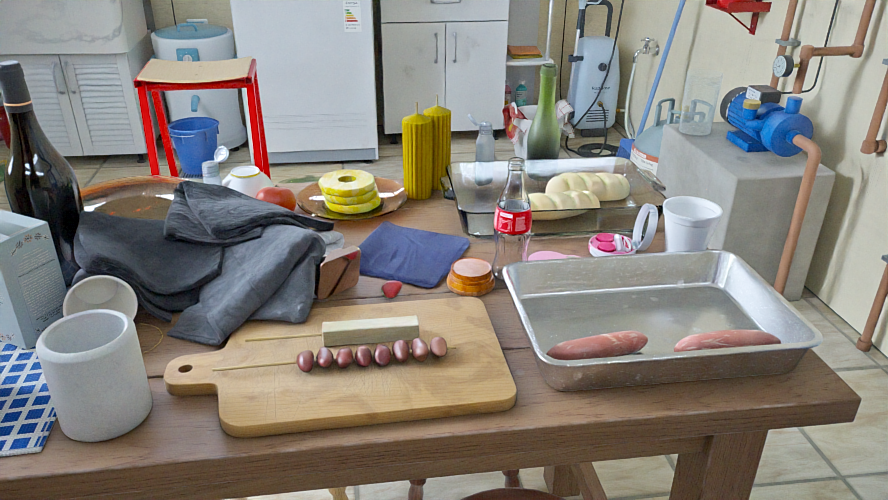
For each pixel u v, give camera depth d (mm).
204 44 3297
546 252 1074
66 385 682
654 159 2792
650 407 771
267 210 996
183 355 848
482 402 752
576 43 3645
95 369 680
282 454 712
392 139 3744
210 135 3280
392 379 782
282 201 1140
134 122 3331
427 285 986
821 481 1697
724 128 2554
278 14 3078
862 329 2228
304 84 3232
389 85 3545
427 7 3396
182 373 790
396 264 1036
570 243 1109
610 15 3734
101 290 934
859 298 2232
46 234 839
